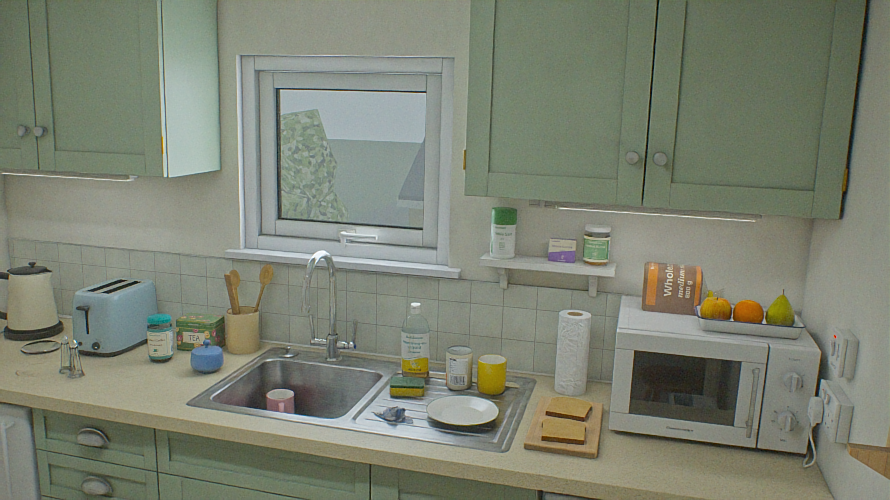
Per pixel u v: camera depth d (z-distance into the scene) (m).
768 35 1.632
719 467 1.671
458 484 1.721
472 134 1.837
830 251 1.754
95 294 2.239
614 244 2.100
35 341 2.367
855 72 1.593
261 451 1.845
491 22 1.774
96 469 1.997
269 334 2.434
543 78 1.775
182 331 2.316
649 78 1.706
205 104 2.253
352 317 2.344
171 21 2.055
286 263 2.372
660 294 1.926
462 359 2.067
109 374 2.112
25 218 2.615
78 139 2.146
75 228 2.566
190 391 2.013
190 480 1.920
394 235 2.322
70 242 2.583
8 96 2.182
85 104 2.117
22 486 2.068
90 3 2.051
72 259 2.583
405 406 1.972
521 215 2.153
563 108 1.777
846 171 1.631
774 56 1.637
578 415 1.861
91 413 1.912
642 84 1.713
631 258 2.096
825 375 1.705
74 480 2.036
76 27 2.077
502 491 1.695
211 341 2.308
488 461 1.674
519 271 2.186
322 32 2.202
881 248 1.388
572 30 1.737
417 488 1.751
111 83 2.082
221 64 2.305
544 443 1.731
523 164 1.827
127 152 2.111
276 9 2.225
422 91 2.231
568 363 2.051
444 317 2.264
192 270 2.463
